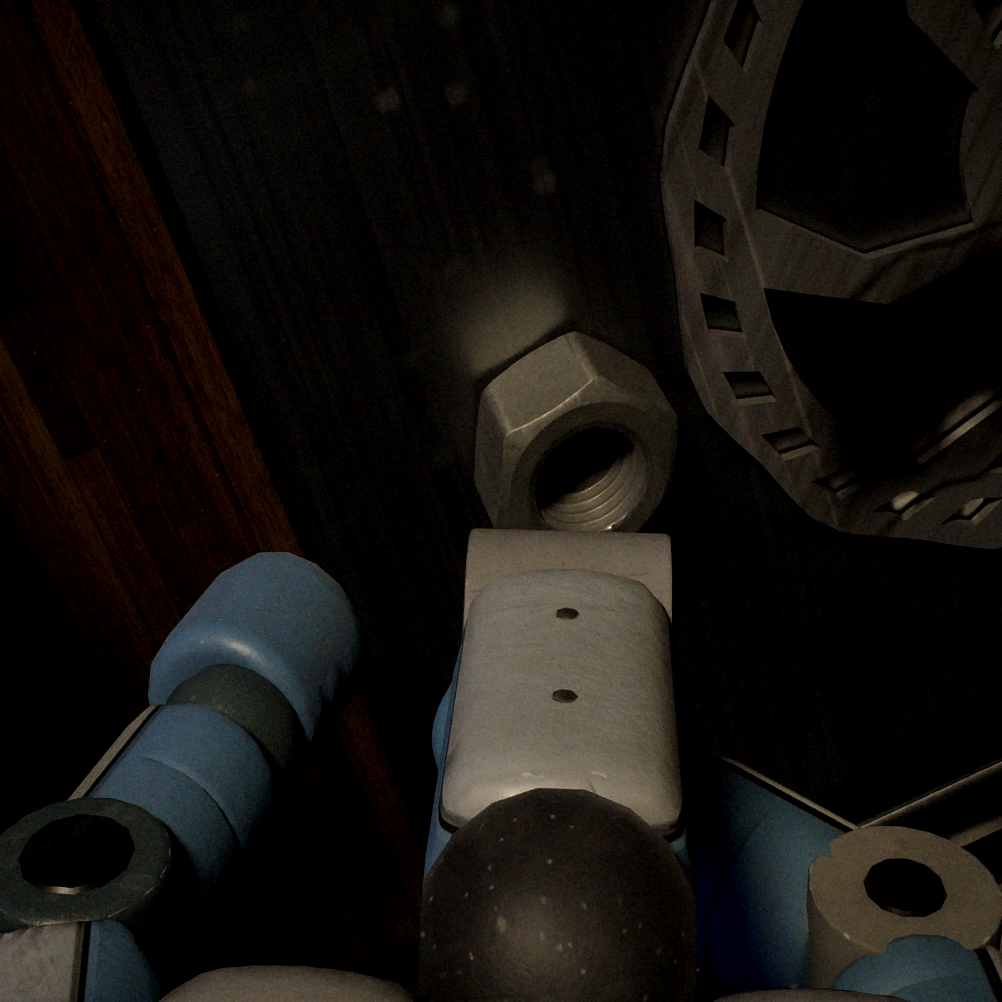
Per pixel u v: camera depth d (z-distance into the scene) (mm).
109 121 1234
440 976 141
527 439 301
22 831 218
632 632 175
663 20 286
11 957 202
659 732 160
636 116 293
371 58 276
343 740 1584
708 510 341
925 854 215
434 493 321
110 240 1279
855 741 386
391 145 284
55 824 218
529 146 291
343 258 292
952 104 309
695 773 227
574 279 306
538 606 179
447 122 285
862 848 215
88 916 206
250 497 1423
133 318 1315
